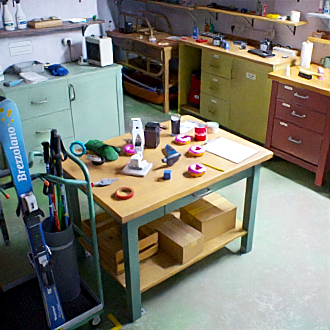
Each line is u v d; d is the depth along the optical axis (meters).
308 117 3.634
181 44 4.889
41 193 3.652
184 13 5.301
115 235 2.824
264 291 2.641
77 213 2.730
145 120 5.090
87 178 1.995
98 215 2.742
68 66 3.901
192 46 5.004
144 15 5.889
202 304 2.549
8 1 3.513
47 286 2.096
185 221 2.824
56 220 2.129
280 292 2.633
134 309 2.397
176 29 5.510
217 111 4.676
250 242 2.928
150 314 2.483
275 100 3.855
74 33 3.975
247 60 4.104
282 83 3.742
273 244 3.043
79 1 3.888
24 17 3.524
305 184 3.774
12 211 3.415
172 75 5.444
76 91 3.737
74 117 3.810
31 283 2.501
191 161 2.515
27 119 3.540
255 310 2.507
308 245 3.032
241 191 3.674
